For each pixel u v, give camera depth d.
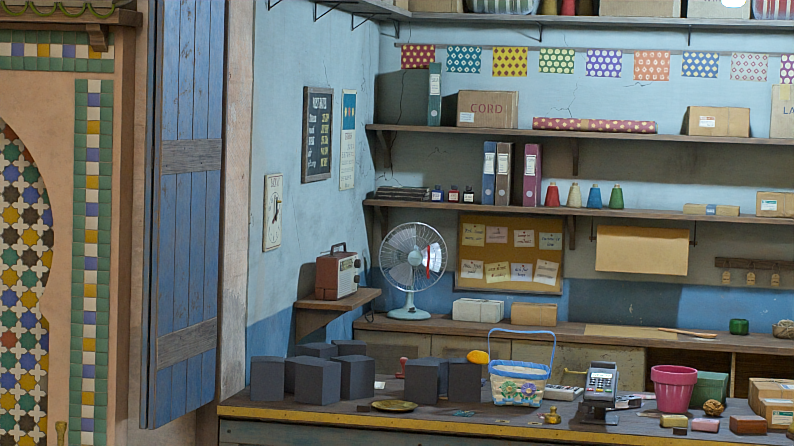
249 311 4.891
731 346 6.145
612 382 4.497
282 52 5.136
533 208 6.382
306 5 5.423
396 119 6.721
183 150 4.243
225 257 4.634
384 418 4.491
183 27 4.204
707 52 6.451
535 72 6.596
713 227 6.502
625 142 6.545
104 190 4.544
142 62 4.624
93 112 4.535
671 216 6.280
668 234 6.364
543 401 4.800
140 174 4.649
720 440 4.319
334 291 5.493
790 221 6.194
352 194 6.317
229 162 4.631
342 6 5.808
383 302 6.788
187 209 4.300
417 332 6.756
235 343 4.777
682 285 6.542
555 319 6.449
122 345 4.623
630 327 6.516
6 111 4.590
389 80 6.715
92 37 4.482
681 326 6.554
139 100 4.632
